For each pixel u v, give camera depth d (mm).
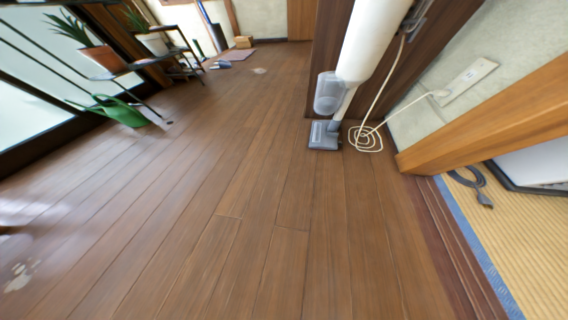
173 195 521
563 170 360
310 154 608
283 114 834
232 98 1023
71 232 457
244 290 335
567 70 206
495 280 317
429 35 397
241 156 630
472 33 363
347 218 426
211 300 328
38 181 616
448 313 290
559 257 335
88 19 811
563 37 224
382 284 325
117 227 457
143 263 386
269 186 518
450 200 439
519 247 352
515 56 275
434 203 439
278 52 1816
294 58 1586
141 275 369
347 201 460
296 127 741
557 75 214
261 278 348
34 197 560
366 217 424
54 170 655
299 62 1476
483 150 326
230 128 778
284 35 2146
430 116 445
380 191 475
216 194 512
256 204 475
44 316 330
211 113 901
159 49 880
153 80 1167
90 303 339
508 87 266
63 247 428
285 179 533
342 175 527
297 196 484
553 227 375
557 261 330
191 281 353
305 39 2112
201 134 759
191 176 574
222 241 408
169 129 814
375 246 374
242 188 520
